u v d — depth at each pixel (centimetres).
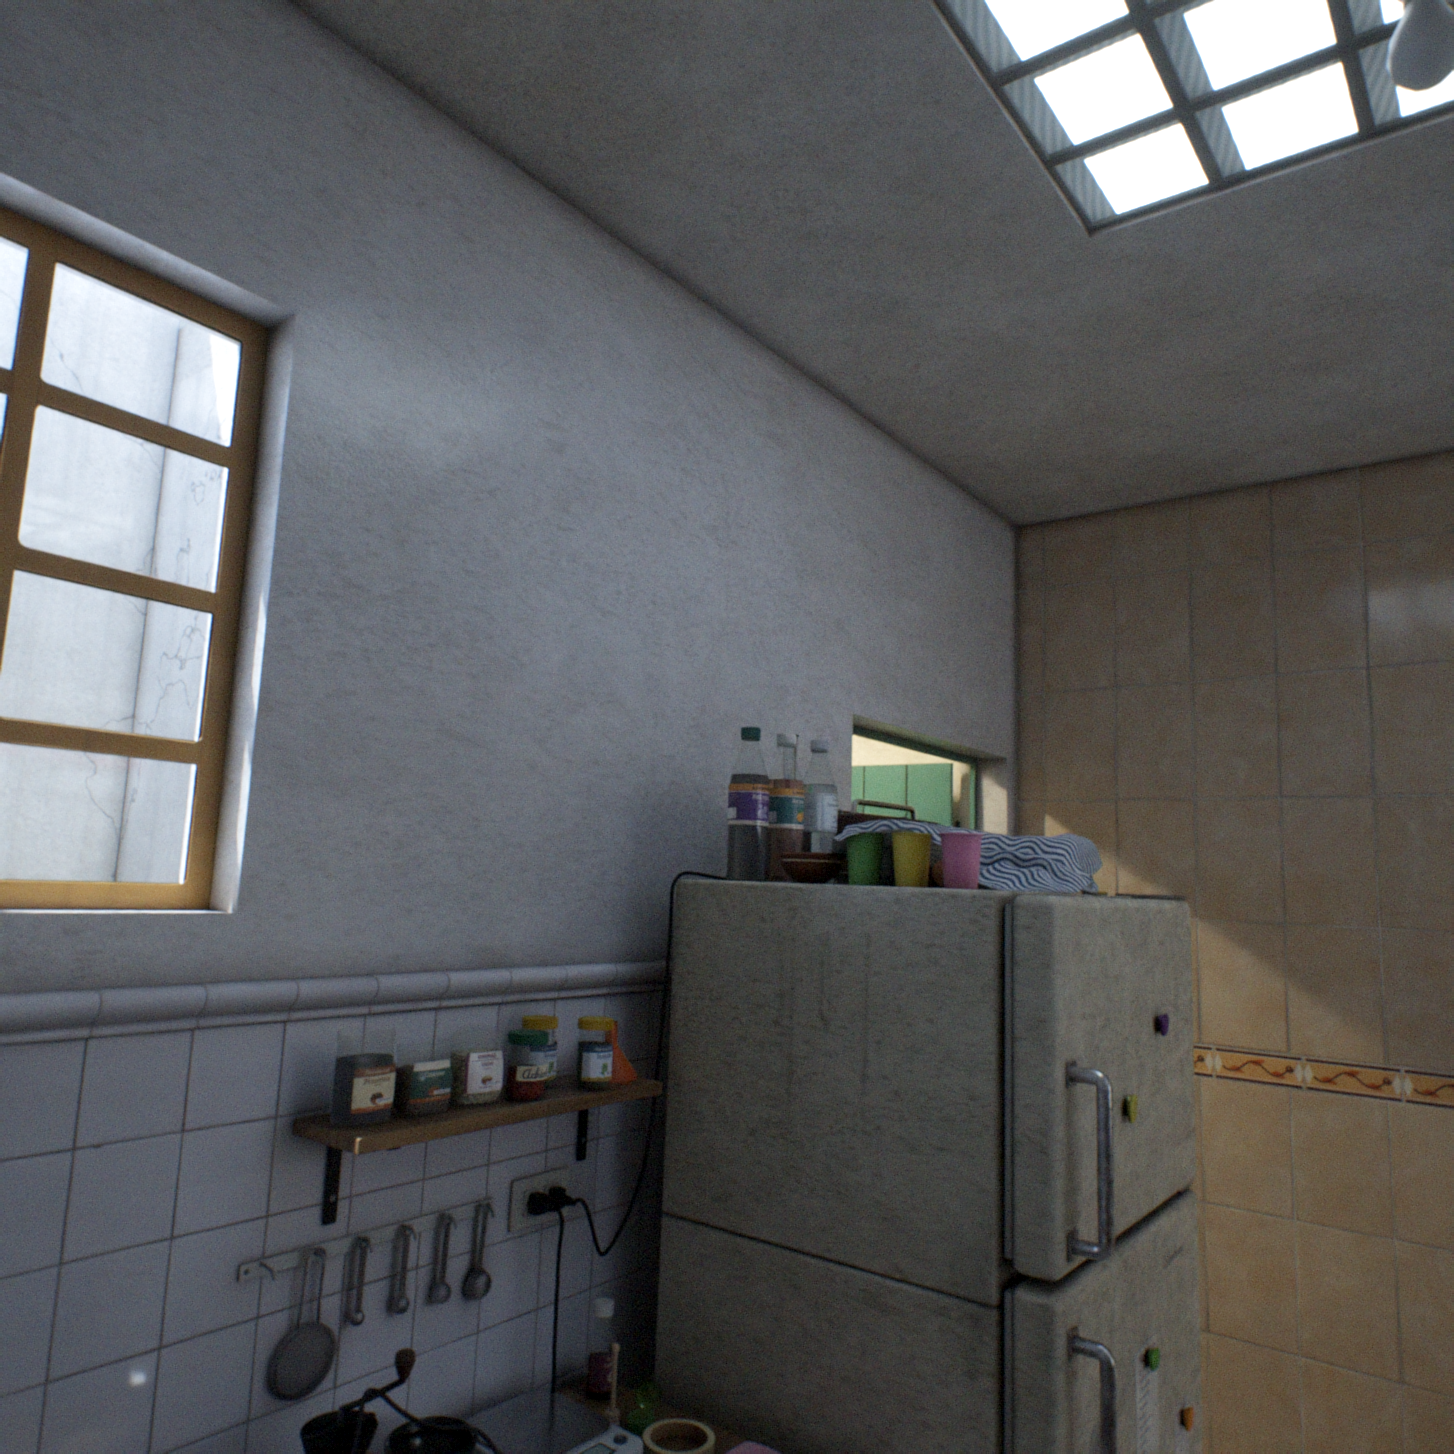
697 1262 156.0
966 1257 132.0
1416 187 162.4
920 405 241.7
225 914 122.6
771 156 161.0
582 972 163.0
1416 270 183.4
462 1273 145.0
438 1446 130.6
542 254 169.0
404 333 147.0
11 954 105.4
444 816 147.8
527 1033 143.5
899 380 230.3
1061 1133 128.6
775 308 203.4
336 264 139.1
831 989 148.7
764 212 174.5
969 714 286.6
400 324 146.6
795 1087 150.0
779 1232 148.5
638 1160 173.7
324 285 137.5
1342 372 219.4
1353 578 263.1
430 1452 130.2
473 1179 147.4
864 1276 140.0
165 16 122.9
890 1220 138.8
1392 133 152.0
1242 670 275.8
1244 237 176.2
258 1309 122.5
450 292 153.8
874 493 251.4
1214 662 280.2
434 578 148.7
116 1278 110.6
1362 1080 248.0
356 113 142.8
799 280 193.7
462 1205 145.4
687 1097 161.1
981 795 308.2
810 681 224.6
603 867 172.2
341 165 140.5
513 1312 151.6
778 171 164.4
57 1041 107.5
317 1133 123.4
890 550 256.1
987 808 306.5
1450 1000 240.0
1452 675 248.0
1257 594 276.1
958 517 288.1
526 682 161.2
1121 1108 146.6
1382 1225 242.0
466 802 151.0
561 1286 159.0
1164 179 165.8
